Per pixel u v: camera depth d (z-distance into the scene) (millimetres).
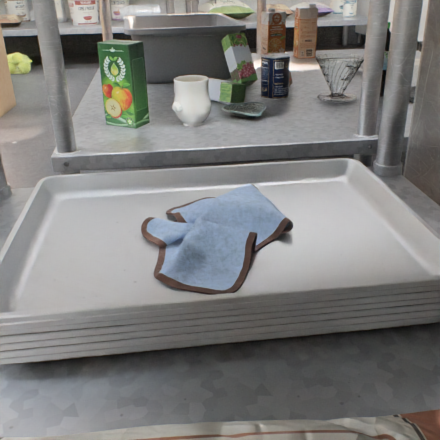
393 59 804
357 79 1725
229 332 460
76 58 3797
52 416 417
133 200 696
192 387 443
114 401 430
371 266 533
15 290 500
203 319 452
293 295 452
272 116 1317
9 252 529
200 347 490
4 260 513
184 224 589
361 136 1144
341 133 1173
